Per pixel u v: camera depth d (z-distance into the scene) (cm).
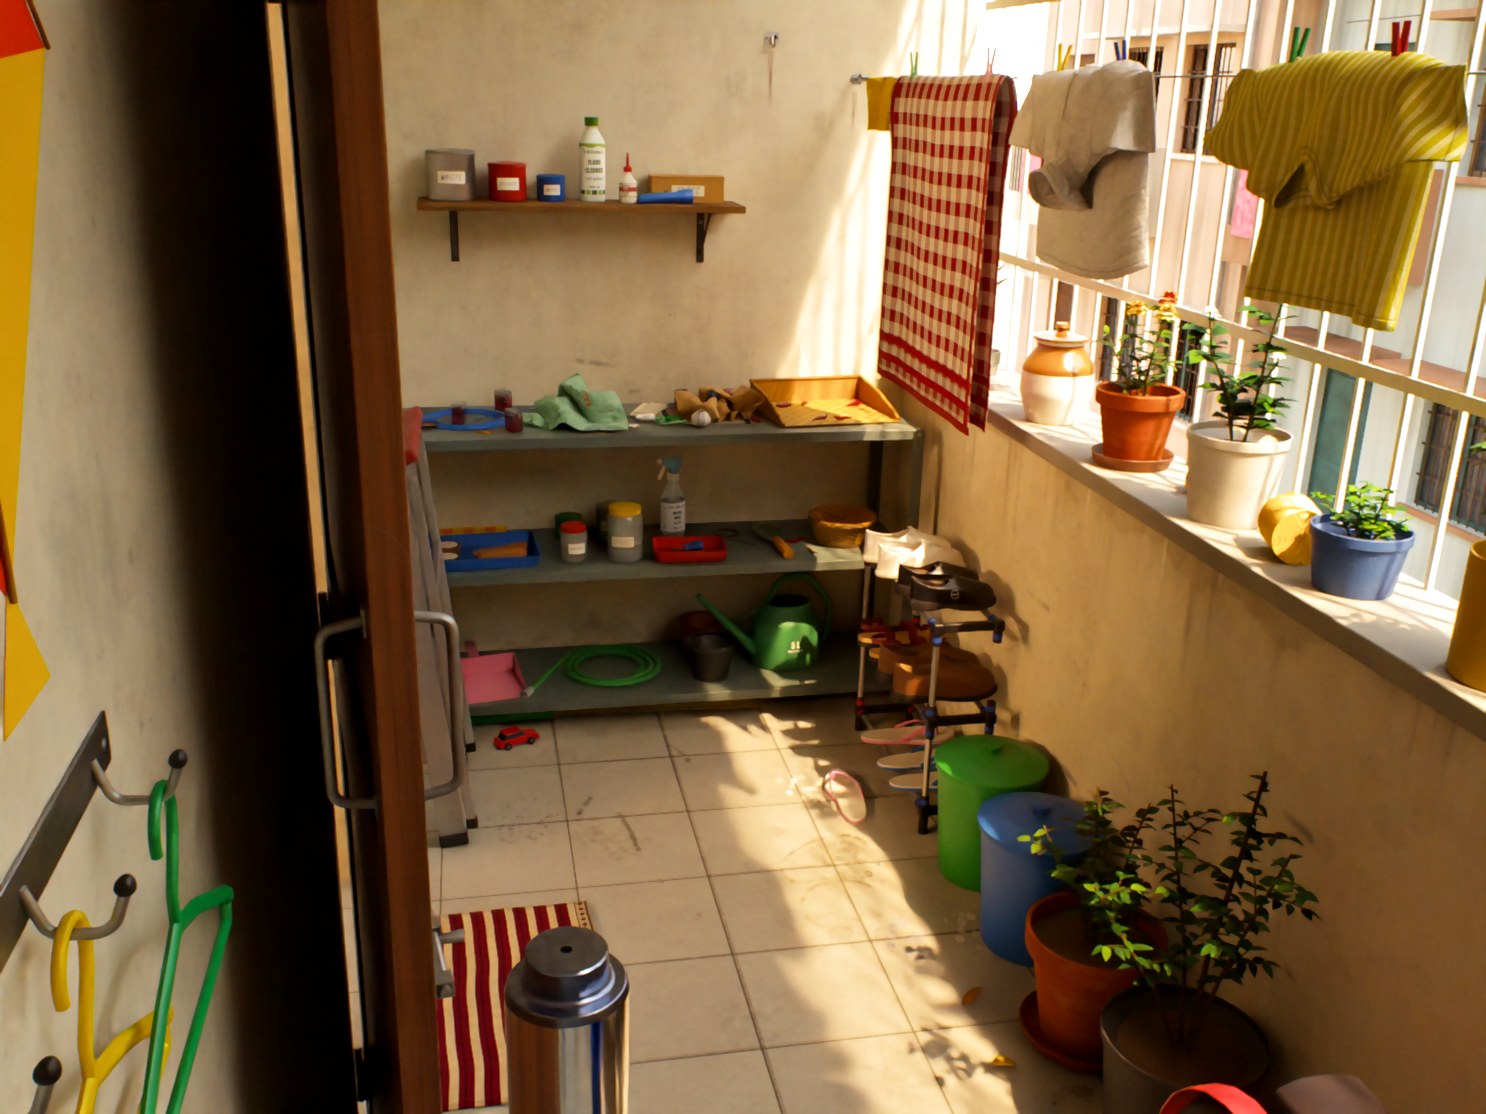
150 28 99.6
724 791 350.8
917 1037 261.4
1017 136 259.9
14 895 62.9
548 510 401.6
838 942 289.8
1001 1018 267.4
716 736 380.5
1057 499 305.6
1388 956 199.4
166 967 77.2
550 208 354.7
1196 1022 225.7
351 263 85.1
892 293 347.3
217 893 90.8
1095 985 245.2
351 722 140.9
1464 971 184.1
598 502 403.8
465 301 377.6
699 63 369.4
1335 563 207.7
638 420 371.8
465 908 298.4
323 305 128.5
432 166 353.2
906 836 331.9
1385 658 189.5
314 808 174.3
